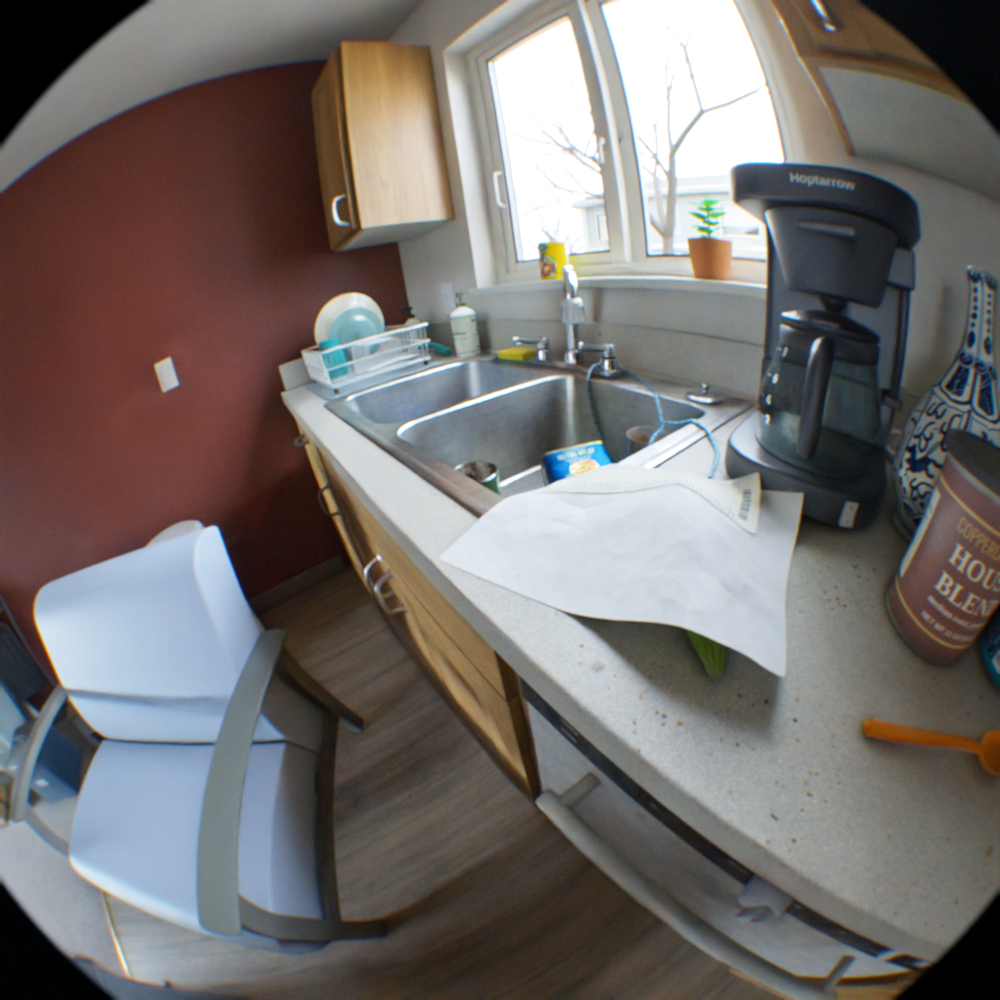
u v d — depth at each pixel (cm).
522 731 48.5
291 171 92.2
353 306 112.8
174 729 58.8
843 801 10.4
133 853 29.4
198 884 21.8
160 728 57.8
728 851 12.6
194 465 119.1
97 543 97.0
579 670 21.6
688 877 24.4
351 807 84.3
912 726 11.4
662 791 15.9
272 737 66.2
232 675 58.5
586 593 26.1
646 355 72.2
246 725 47.9
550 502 36.7
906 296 18.5
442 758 98.2
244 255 99.4
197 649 56.3
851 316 27.1
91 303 65.8
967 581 10.9
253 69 51.4
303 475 151.2
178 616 54.8
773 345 37.0
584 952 46.0
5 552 60.2
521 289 90.3
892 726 11.5
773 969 8.5
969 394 13.8
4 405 48.4
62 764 57.1
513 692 42.1
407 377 96.5
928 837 5.2
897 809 8.0
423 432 64.9
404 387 96.3
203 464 121.5
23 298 39.2
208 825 30.4
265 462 138.4
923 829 5.8
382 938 50.5
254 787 53.8
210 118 57.0
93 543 95.6
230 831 30.9
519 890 63.2
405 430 62.0
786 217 19.6
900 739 10.8
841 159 22.7
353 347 115.3
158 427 104.1
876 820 8.4
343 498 85.7
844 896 5.9
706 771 14.8
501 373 95.5
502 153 81.9
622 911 54.2
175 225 75.6
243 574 147.7
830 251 18.1
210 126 59.6
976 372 12.7
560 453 65.4
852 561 23.9
